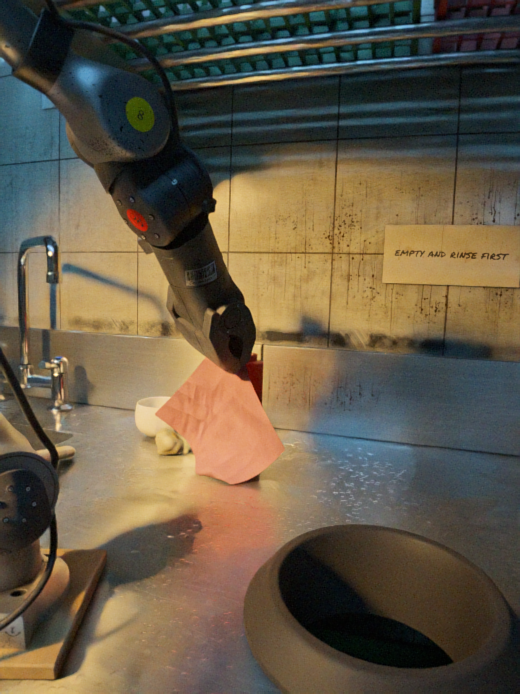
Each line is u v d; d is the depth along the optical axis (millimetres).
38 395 994
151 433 740
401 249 755
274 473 632
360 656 590
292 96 783
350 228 779
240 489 577
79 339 944
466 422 737
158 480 595
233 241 844
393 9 583
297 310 823
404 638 831
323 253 798
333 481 611
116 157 352
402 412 766
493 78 688
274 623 308
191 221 419
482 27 574
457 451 741
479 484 610
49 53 303
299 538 412
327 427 808
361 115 753
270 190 813
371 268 776
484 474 645
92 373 944
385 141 747
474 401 730
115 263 924
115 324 938
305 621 416
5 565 308
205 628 333
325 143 776
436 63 678
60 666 284
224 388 615
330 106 766
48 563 305
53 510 315
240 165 824
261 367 628
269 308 838
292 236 811
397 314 772
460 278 733
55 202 952
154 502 532
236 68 770
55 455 309
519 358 723
